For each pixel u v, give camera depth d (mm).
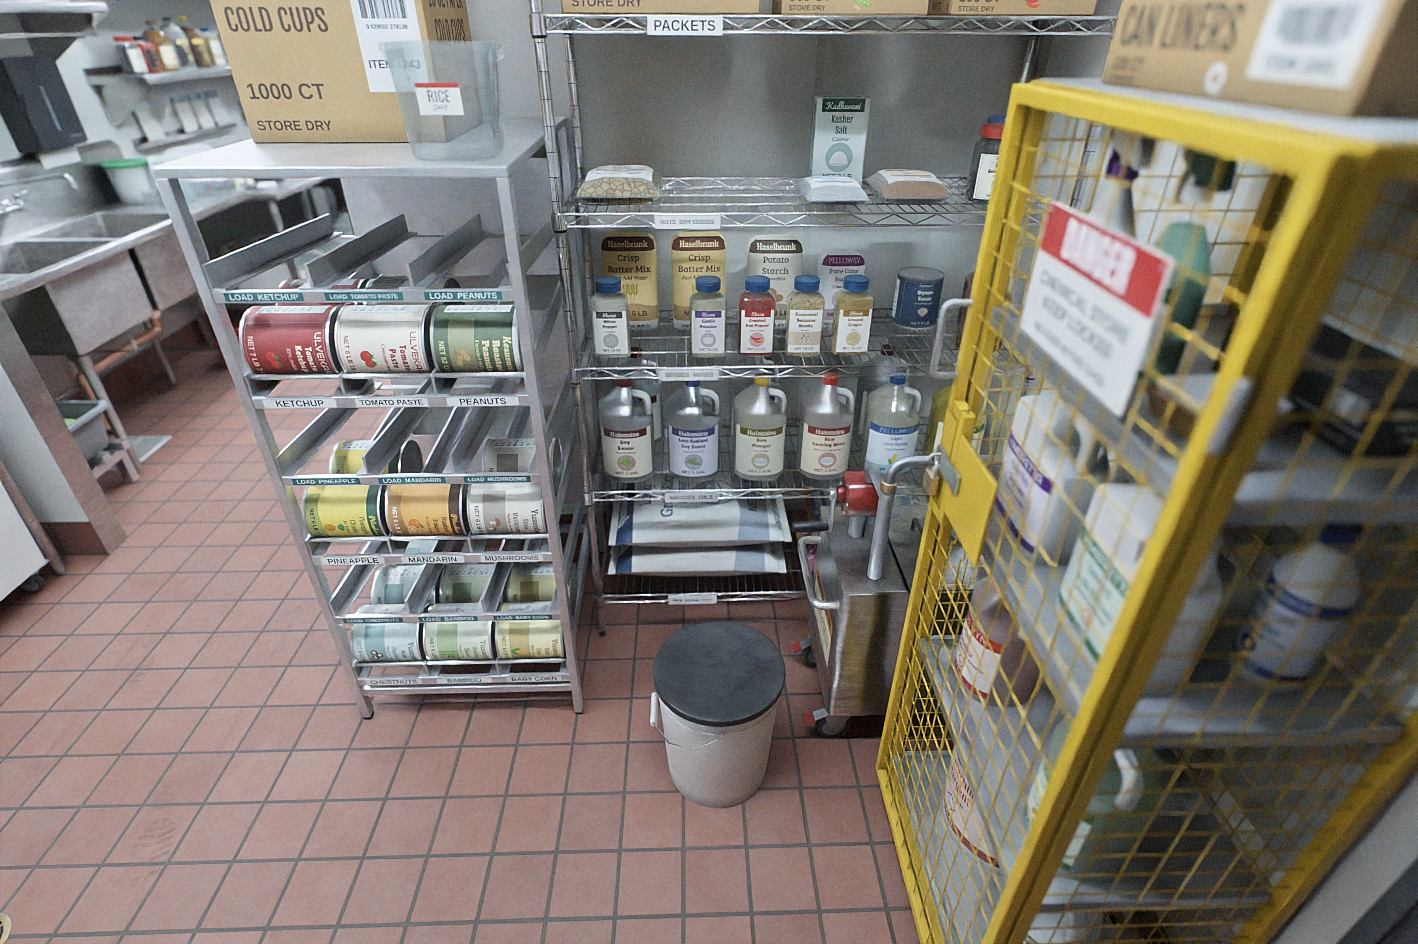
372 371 1497
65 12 3151
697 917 1596
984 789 1281
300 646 2279
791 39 1855
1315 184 530
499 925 1581
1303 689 967
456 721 2038
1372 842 993
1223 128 620
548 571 2076
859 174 1902
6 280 2568
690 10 1454
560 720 2042
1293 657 926
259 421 1529
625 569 2256
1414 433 785
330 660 2230
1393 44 563
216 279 1389
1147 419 877
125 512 2891
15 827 1768
